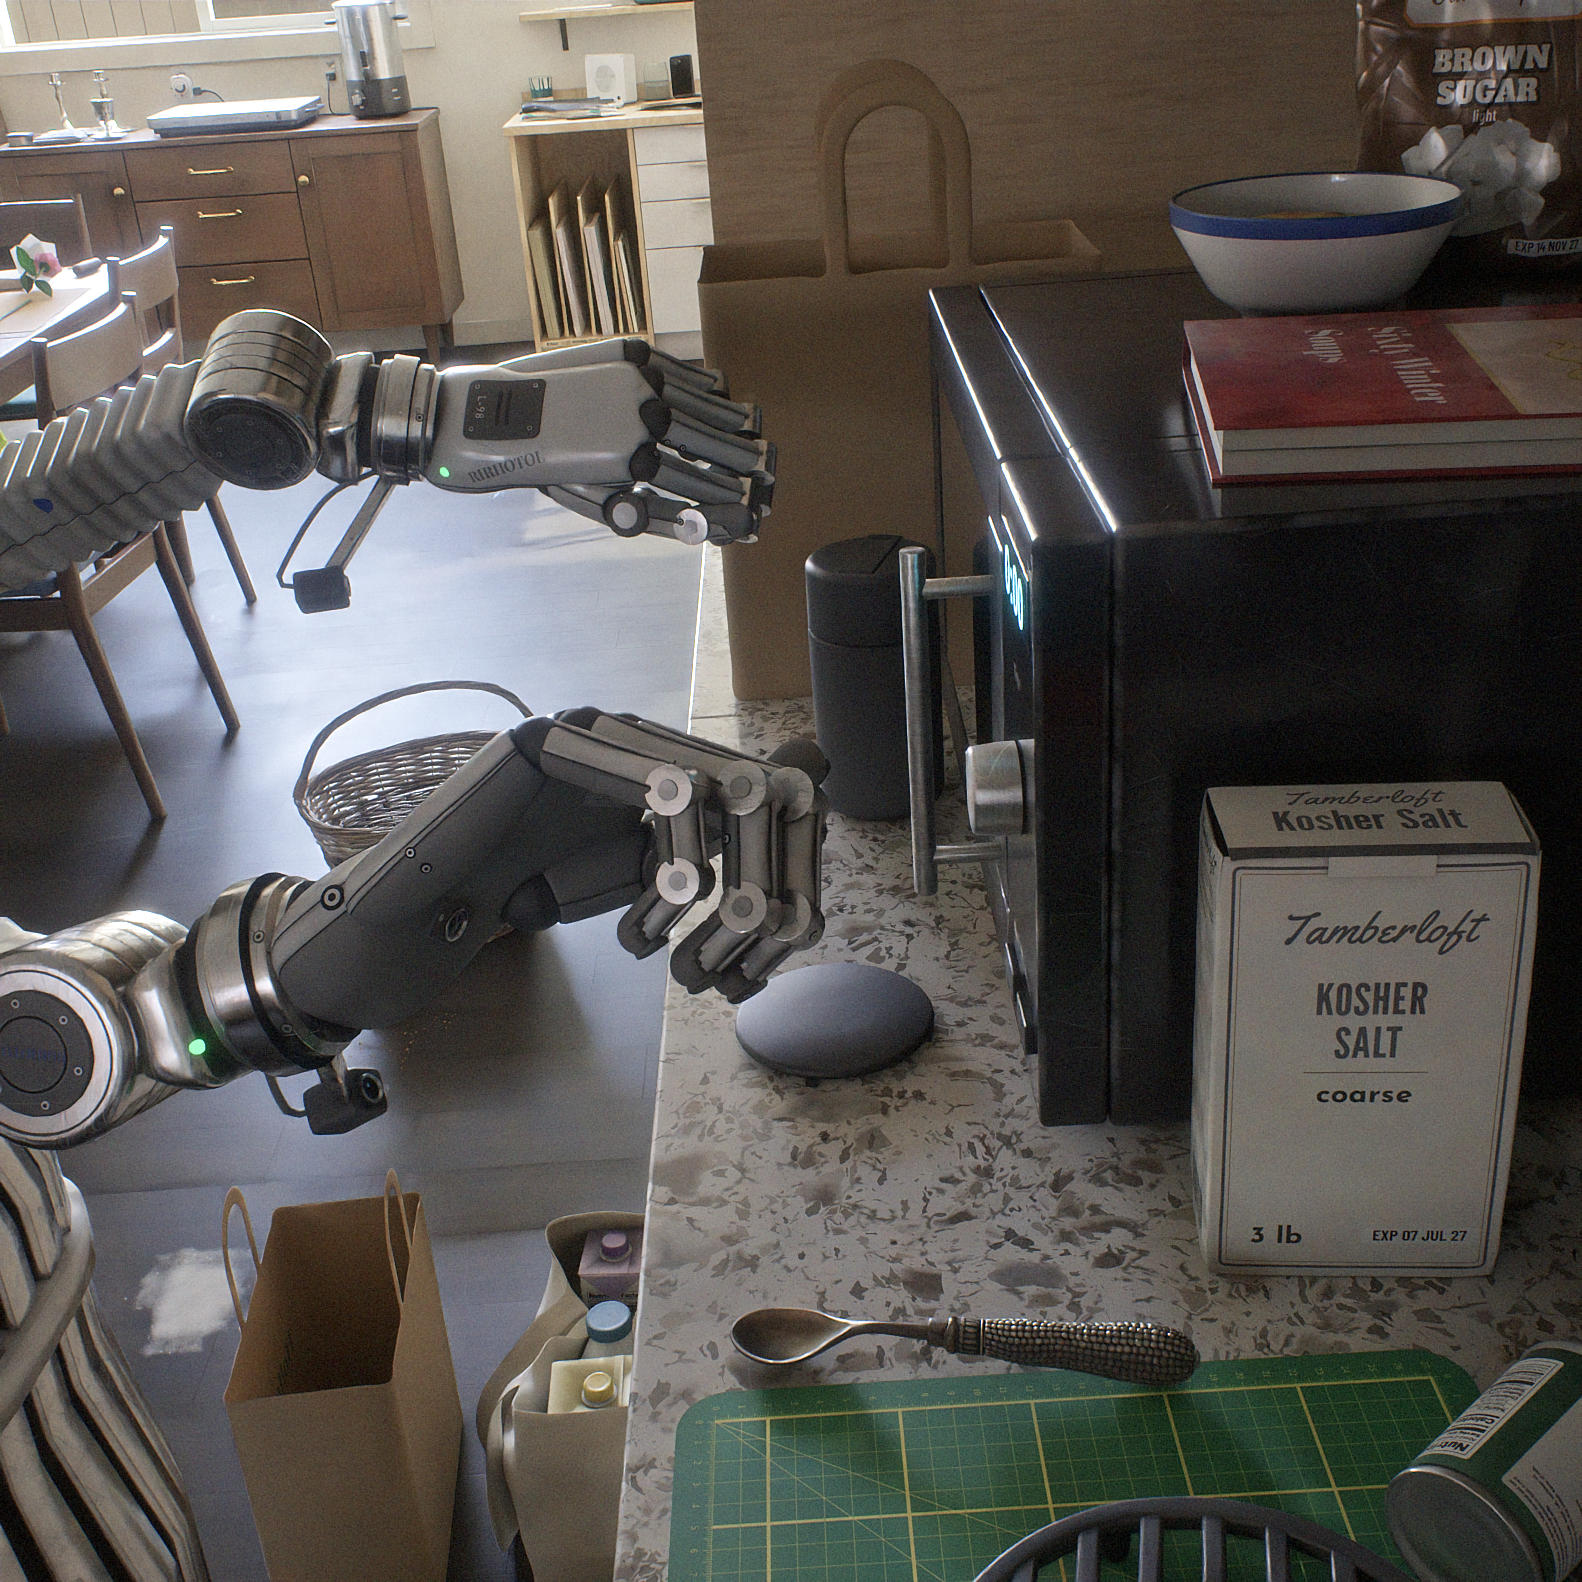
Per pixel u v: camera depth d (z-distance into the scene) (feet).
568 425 3.030
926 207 5.288
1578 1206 2.585
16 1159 3.551
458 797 1.828
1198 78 5.155
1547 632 2.408
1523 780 2.501
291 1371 6.038
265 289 20.580
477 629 13.525
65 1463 3.634
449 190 21.609
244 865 10.372
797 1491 2.206
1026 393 2.993
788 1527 2.159
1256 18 5.091
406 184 20.152
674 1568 2.118
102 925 2.043
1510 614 2.397
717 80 5.132
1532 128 3.364
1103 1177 2.707
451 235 21.488
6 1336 3.478
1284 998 2.302
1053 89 5.159
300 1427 5.314
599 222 20.710
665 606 13.700
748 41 5.090
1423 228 3.019
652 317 20.464
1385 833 2.253
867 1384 2.354
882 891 3.515
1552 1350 2.106
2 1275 3.435
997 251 4.401
